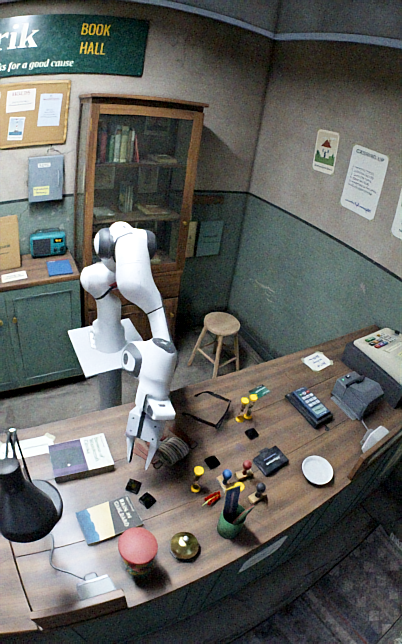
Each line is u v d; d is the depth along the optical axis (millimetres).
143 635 1203
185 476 1061
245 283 3303
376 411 1437
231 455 1160
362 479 1411
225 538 893
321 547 1740
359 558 1662
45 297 2067
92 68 1833
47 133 1922
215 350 3146
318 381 1564
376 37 1543
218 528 901
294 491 1061
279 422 1321
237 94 2486
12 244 1991
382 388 1513
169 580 762
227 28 2116
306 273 2616
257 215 2997
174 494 999
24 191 2043
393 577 1520
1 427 2060
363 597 1430
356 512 1958
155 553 703
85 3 1535
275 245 2866
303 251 2605
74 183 2211
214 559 835
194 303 3370
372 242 2055
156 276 2504
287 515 981
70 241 2417
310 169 2386
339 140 2102
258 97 2589
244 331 3411
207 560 830
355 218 2136
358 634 1221
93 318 2389
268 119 2642
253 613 1378
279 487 1070
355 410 1383
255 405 1382
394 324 2001
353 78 1851
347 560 1655
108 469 1020
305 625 1309
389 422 1384
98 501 926
